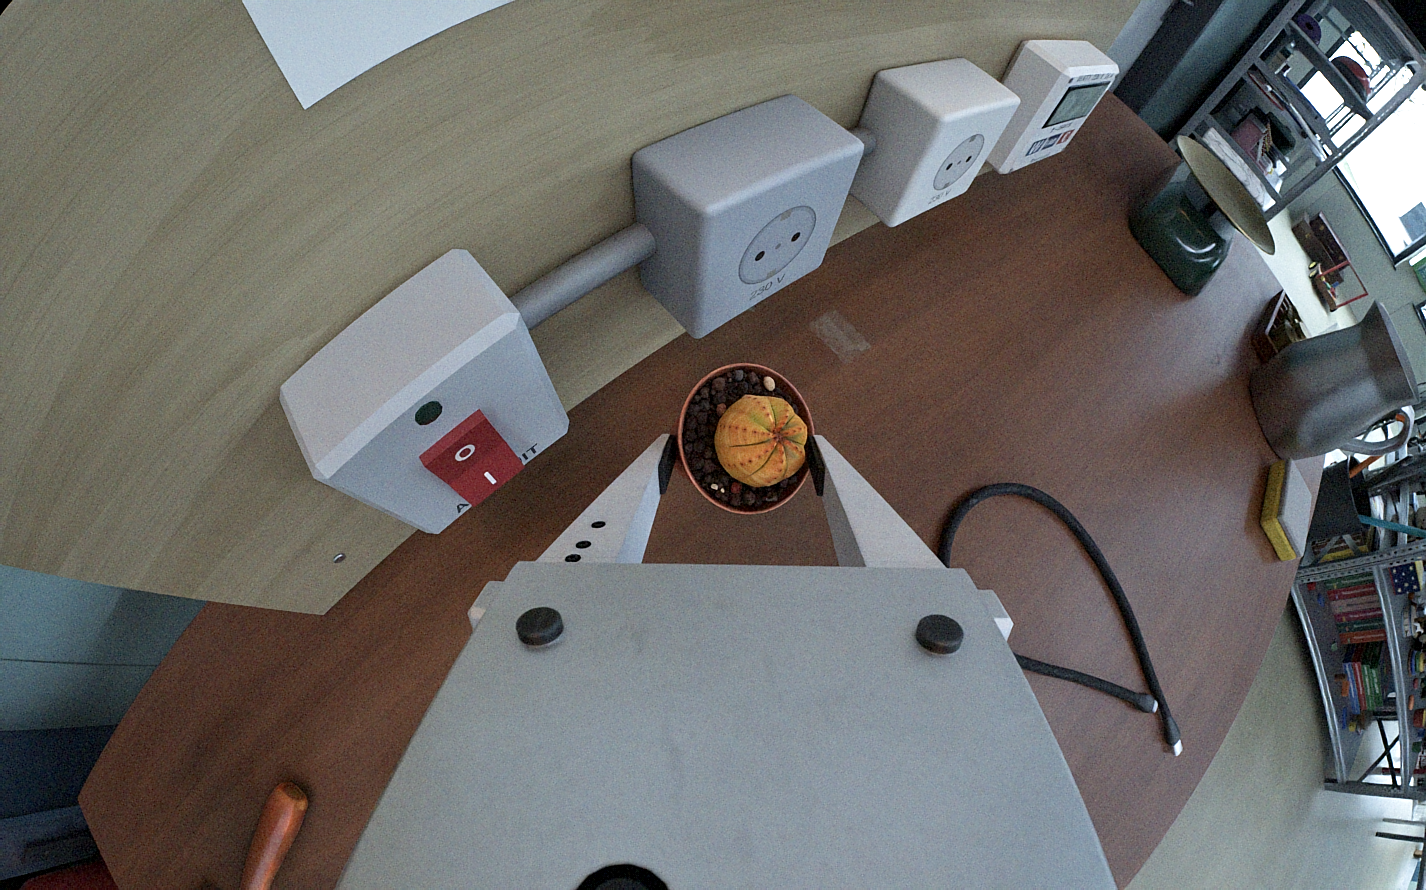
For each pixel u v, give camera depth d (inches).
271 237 3.60
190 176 2.32
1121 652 11.54
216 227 2.98
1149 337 13.34
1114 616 11.69
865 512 5.23
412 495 6.82
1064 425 12.46
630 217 7.37
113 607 13.61
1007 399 12.45
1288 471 11.74
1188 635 11.73
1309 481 13.24
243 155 2.61
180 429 4.33
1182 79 37.66
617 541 4.82
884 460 11.97
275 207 3.36
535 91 4.26
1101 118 15.96
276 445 5.97
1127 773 11.03
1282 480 11.99
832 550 11.58
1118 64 35.00
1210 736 11.28
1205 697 11.47
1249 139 31.40
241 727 10.19
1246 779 45.21
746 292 8.51
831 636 2.46
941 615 2.45
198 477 5.09
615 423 11.80
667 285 8.25
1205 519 12.37
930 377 12.40
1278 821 44.22
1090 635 11.57
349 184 3.81
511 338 5.61
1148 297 13.69
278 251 3.80
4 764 8.01
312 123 2.90
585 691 2.21
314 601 9.97
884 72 6.70
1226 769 45.36
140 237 2.31
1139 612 11.75
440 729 2.00
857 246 12.98
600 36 3.98
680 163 5.97
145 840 9.20
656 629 2.55
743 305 8.89
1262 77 26.05
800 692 2.17
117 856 8.88
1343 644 43.71
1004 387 12.51
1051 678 11.35
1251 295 14.76
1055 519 12.00
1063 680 11.36
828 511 6.28
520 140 4.80
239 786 9.93
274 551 7.64
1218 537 12.32
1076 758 11.06
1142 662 11.37
